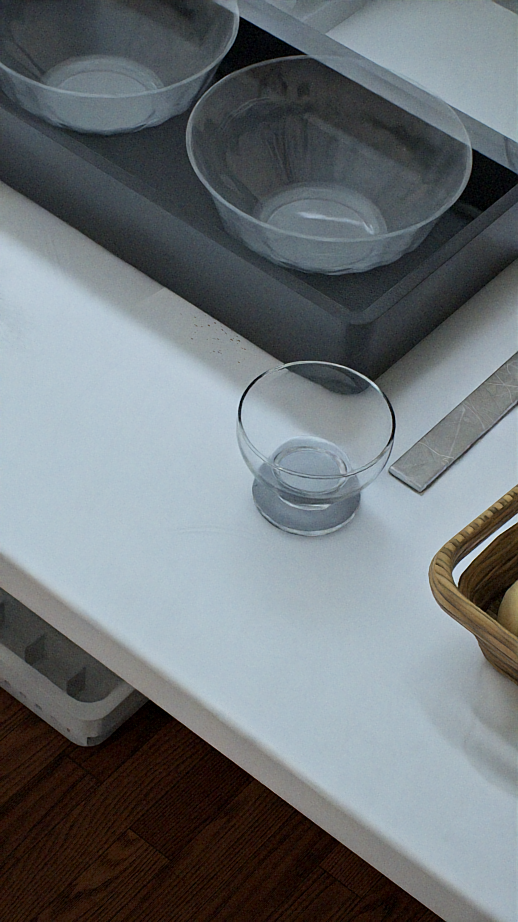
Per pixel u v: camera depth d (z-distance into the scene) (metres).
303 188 1.659
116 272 1.596
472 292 1.593
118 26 1.782
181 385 1.521
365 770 1.310
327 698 1.345
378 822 1.286
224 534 1.430
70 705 2.097
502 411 1.519
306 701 1.342
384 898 2.089
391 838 1.280
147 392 1.514
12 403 1.497
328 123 1.709
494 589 1.390
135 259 1.588
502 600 1.372
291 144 1.694
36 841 2.104
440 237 1.632
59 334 1.547
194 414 1.503
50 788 2.146
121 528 1.427
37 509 1.433
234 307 1.537
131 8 1.793
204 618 1.381
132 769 2.169
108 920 2.050
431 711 1.344
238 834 2.126
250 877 2.094
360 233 1.628
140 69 1.745
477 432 1.503
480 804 1.299
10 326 1.549
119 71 1.741
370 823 1.286
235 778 2.171
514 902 1.255
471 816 1.293
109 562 1.406
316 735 1.325
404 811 1.292
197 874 2.092
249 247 1.608
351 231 1.629
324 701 1.343
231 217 1.630
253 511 1.446
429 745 1.326
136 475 1.460
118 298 1.577
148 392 1.514
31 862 2.087
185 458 1.474
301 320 1.490
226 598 1.393
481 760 1.321
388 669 1.364
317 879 2.098
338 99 1.688
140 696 2.139
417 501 1.463
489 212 1.545
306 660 1.364
